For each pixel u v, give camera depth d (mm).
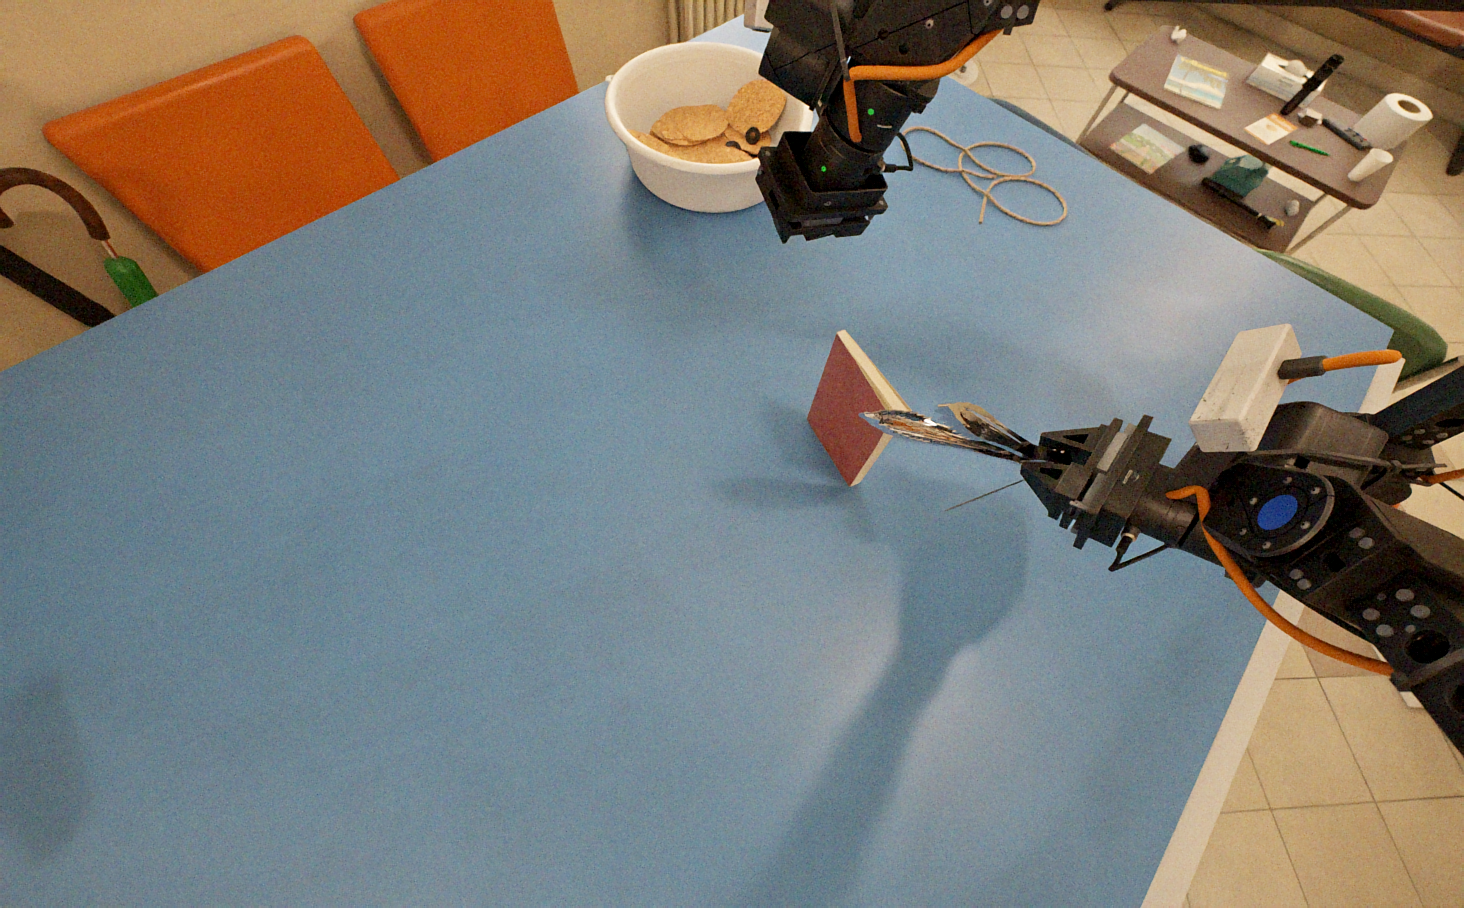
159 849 442
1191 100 1907
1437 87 2724
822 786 497
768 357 707
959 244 829
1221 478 385
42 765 460
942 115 974
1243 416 279
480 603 545
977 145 937
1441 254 2290
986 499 640
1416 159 2594
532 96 1369
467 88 1251
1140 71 1966
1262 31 3004
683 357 697
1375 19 2405
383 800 467
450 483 598
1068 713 541
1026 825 496
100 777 460
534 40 1299
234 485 579
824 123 383
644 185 834
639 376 679
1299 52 2961
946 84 1019
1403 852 1286
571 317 712
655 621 550
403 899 439
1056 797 508
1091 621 585
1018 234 849
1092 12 2993
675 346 704
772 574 581
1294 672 1456
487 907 441
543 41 1315
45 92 875
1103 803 508
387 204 775
